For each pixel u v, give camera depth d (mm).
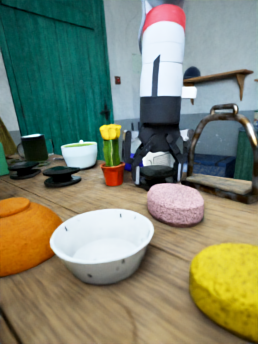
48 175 478
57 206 380
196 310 163
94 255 232
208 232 265
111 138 435
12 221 228
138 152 417
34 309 175
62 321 163
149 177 405
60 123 1898
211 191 377
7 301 185
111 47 2125
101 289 191
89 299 181
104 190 442
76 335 151
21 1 1503
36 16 1600
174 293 180
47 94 1766
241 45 2314
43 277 210
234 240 245
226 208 324
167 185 325
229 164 2427
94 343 145
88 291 189
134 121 2559
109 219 260
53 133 1869
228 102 2563
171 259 222
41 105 1749
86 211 351
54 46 1732
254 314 126
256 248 168
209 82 2641
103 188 455
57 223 262
